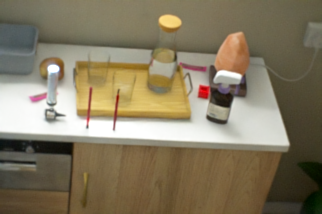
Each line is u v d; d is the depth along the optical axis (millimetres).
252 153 2223
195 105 2291
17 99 2194
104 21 2423
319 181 2484
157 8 2406
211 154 2212
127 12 2407
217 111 2202
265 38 2521
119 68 2375
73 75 2224
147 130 2166
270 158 2245
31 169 2148
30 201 2291
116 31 2454
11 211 2316
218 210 2389
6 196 2267
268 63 2597
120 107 2224
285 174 2994
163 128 2183
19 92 2221
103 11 2397
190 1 2397
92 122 2159
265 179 2307
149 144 2152
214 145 2176
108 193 2292
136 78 2350
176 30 2158
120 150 2170
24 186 2243
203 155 2212
